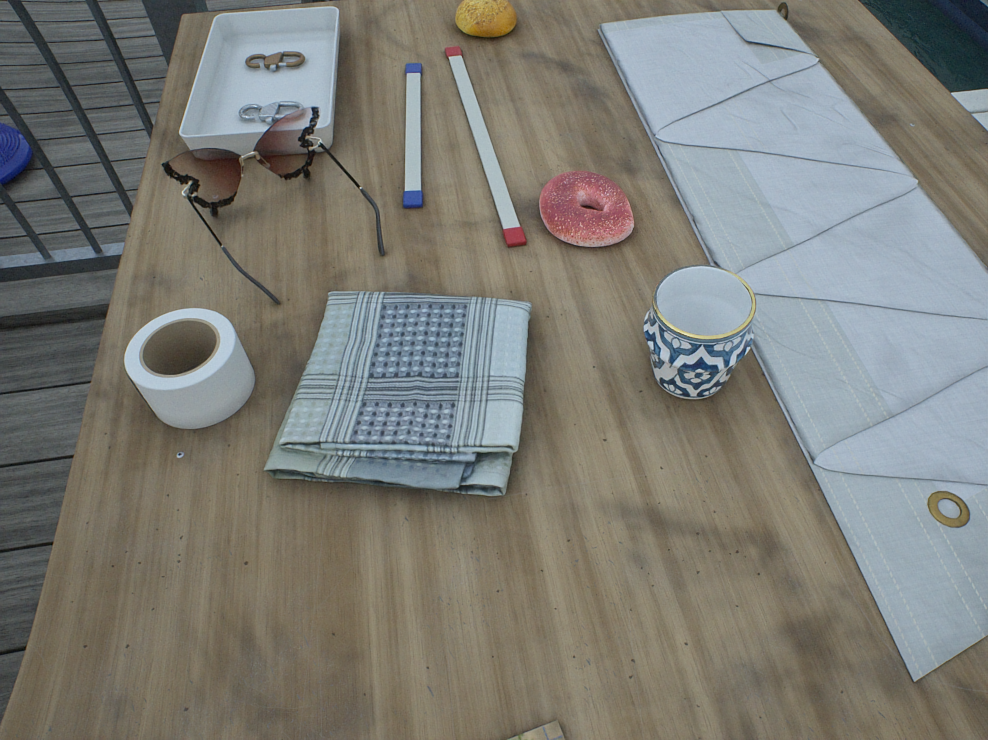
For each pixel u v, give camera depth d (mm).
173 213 692
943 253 654
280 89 823
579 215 655
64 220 1867
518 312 582
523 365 547
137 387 514
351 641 443
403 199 699
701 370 507
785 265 642
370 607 456
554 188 675
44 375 1552
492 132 777
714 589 464
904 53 885
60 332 1629
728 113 783
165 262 650
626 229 659
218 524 491
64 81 1288
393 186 719
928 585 465
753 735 411
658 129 766
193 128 747
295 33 894
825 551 481
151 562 474
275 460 504
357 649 440
